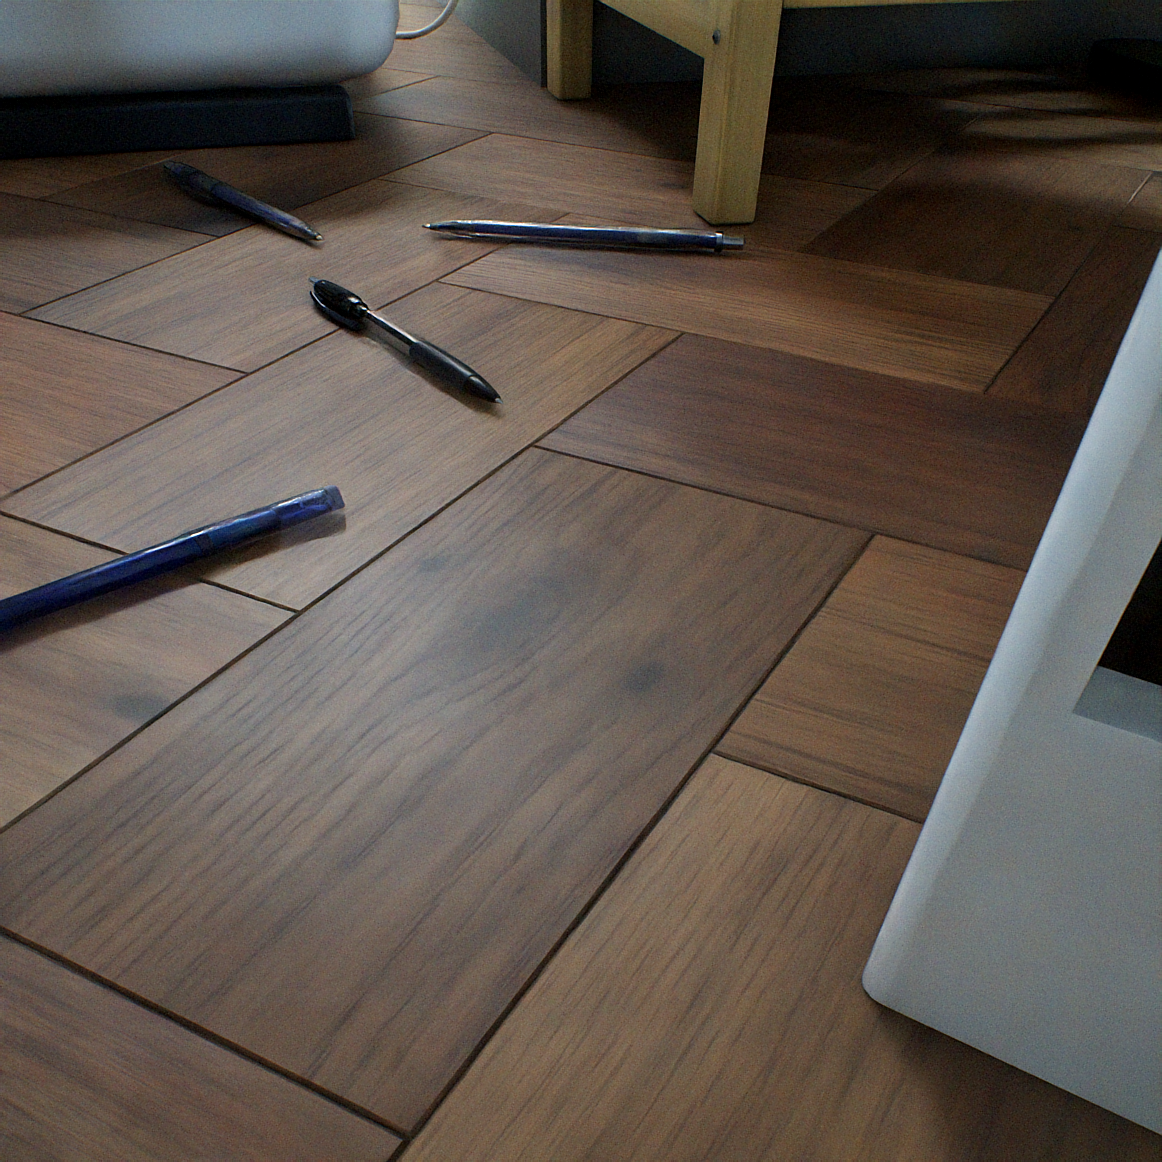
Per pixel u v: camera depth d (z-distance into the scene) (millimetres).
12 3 575
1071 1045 193
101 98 641
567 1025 212
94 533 340
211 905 233
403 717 278
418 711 280
